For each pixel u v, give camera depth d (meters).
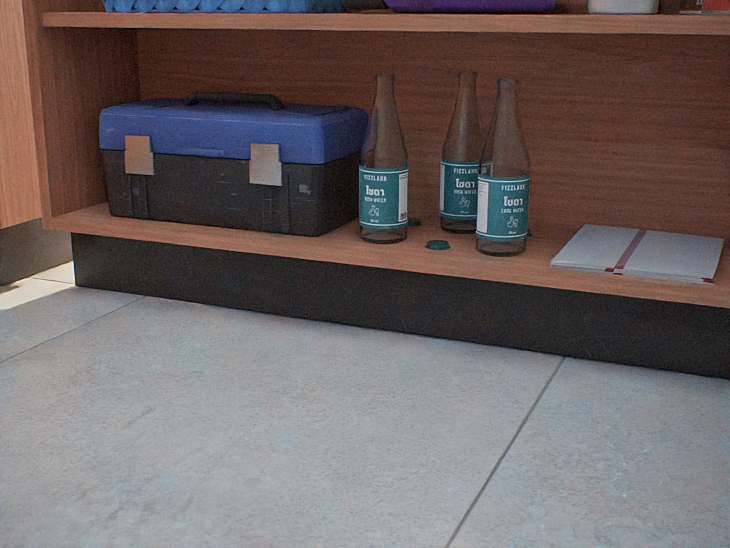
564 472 0.835
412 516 0.763
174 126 1.217
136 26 1.179
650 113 1.157
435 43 1.242
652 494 0.798
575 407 0.971
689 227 1.172
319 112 1.186
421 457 0.862
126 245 1.325
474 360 1.099
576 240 1.139
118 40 1.384
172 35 1.397
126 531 0.740
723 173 1.141
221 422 0.934
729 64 1.108
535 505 0.780
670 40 1.127
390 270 1.170
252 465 0.847
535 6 1.010
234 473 0.832
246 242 1.179
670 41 1.127
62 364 1.085
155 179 1.250
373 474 0.831
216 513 0.767
